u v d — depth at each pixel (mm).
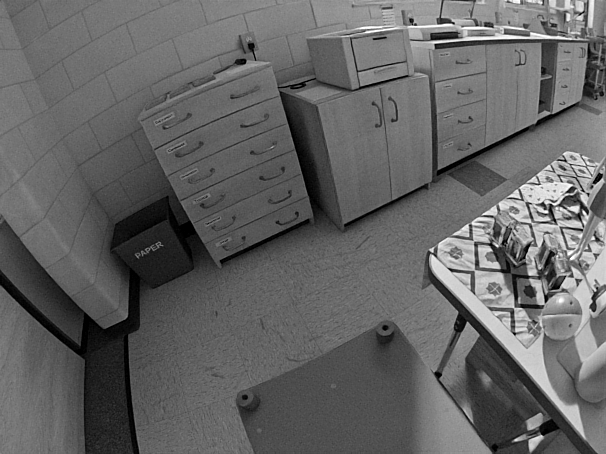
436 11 1596
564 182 570
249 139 1232
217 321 1306
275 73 1527
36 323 948
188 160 1170
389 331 515
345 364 519
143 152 1466
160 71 1265
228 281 1487
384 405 438
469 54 1234
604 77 2184
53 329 1089
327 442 409
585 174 565
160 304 1464
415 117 1307
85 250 1143
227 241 1468
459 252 521
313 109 1148
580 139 1685
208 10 1174
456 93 1350
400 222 1513
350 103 1144
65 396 896
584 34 1557
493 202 1439
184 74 1331
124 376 1138
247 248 1614
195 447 847
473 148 1644
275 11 1307
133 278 1583
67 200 1108
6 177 699
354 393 470
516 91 1536
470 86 1359
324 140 1208
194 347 1216
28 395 680
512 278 439
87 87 1120
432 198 1592
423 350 975
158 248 1425
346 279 1326
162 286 1569
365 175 1382
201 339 1244
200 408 980
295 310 1264
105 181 1443
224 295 1420
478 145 1650
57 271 996
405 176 1491
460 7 1623
